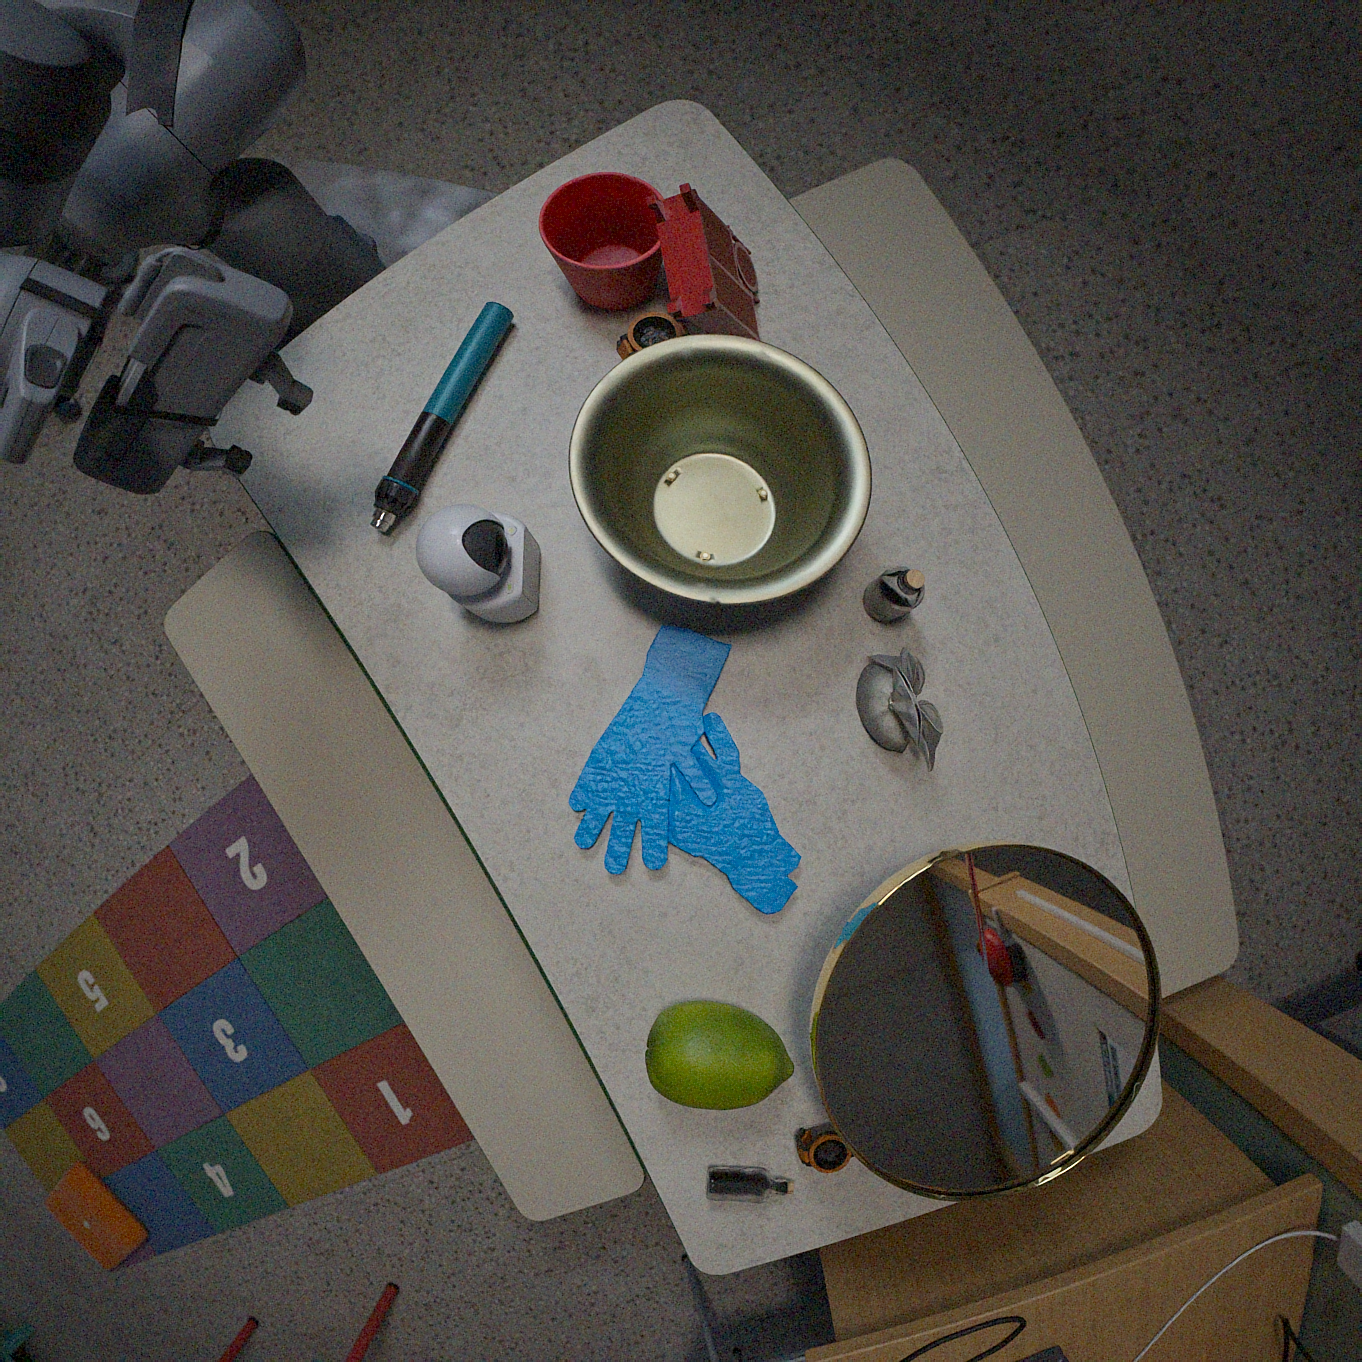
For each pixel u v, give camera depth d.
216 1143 1.930
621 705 0.598
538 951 0.742
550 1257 1.766
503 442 0.500
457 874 0.998
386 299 0.441
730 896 0.651
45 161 0.157
